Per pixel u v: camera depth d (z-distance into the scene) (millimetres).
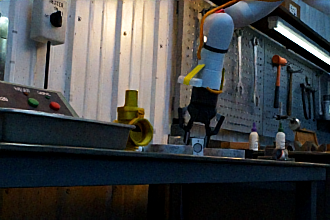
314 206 1319
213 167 816
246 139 2510
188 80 1140
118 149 656
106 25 1628
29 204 1344
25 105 835
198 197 1792
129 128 668
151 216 1665
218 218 1724
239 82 2221
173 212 1799
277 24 2302
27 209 1338
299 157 1506
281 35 2696
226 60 2224
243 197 1666
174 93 1954
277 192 1585
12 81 1286
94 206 1556
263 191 1619
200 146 1200
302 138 2274
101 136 622
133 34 1742
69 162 543
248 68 2419
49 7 1324
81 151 544
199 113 1194
